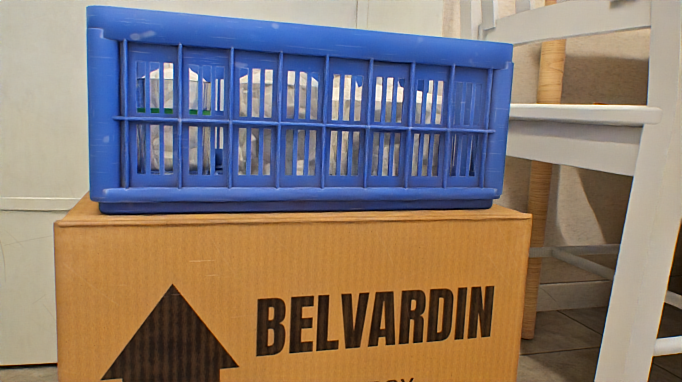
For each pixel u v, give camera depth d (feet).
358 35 1.643
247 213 1.647
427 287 1.765
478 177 1.869
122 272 1.486
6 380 2.785
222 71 2.456
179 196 1.556
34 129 2.738
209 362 1.595
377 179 1.757
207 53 1.542
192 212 1.600
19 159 2.745
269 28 1.561
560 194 4.054
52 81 2.722
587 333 3.745
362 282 1.698
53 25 2.685
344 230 1.653
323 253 1.645
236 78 1.577
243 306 1.599
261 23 1.552
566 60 3.895
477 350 1.854
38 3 2.658
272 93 1.615
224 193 1.593
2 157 2.728
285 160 1.765
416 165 1.908
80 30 2.713
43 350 2.907
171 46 1.511
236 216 1.595
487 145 1.854
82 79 2.748
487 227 1.795
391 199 1.758
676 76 1.725
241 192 1.608
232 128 1.594
